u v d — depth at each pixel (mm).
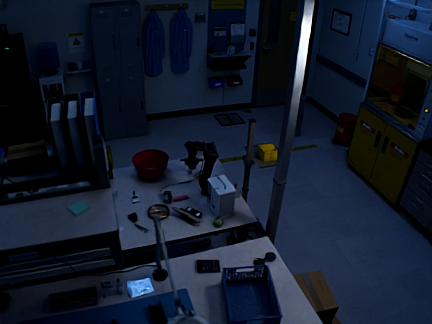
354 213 3655
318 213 3647
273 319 1608
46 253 1358
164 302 1781
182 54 4880
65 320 1640
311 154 4649
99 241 1418
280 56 5471
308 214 3631
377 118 3745
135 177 2713
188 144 2593
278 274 1968
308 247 3232
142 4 4380
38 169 1721
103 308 1723
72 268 1788
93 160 1736
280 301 1811
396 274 2941
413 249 3200
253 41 5194
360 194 3940
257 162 2370
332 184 4091
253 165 4377
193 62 5065
